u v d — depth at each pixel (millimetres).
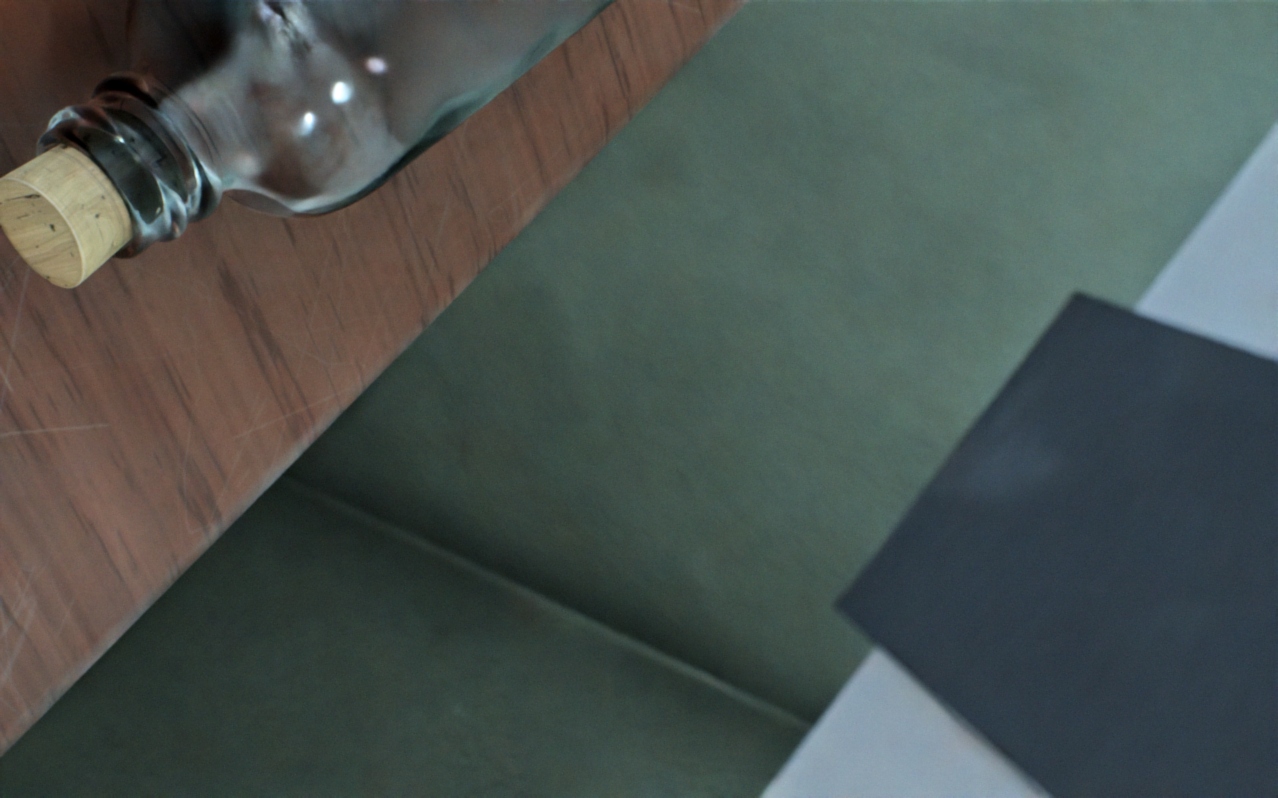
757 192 857
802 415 929
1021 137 762
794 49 797
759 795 1061
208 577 1200
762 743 1077
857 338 877
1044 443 51
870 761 51
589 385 1005
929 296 838
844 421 915
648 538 1057
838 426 919
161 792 1126
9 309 374
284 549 1201
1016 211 785
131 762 1140
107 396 392
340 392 428
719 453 980
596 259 943
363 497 1194
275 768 1121
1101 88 728
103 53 372
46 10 363
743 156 849
